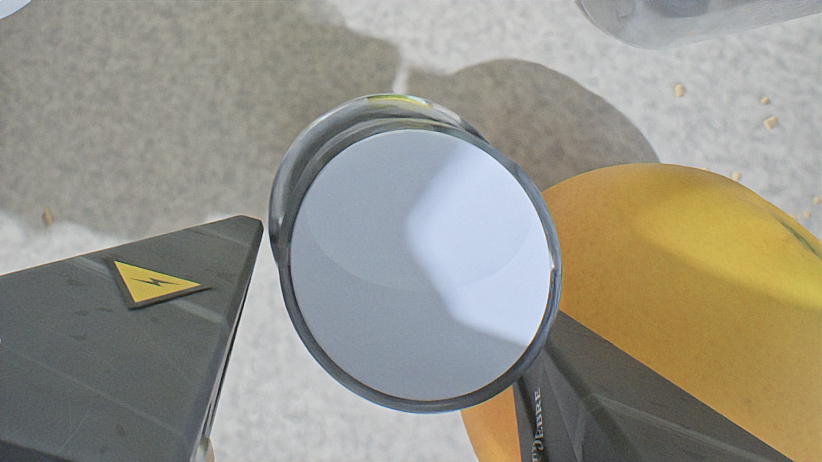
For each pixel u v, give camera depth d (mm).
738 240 98
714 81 159
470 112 162
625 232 104
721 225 100
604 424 66
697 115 158
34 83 172
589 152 158
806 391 87
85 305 63
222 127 166
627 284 98
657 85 160
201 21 172
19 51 174
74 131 169
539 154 159
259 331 157
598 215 109
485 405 109
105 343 57
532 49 164
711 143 157
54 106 170
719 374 89
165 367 55
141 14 173
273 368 155
